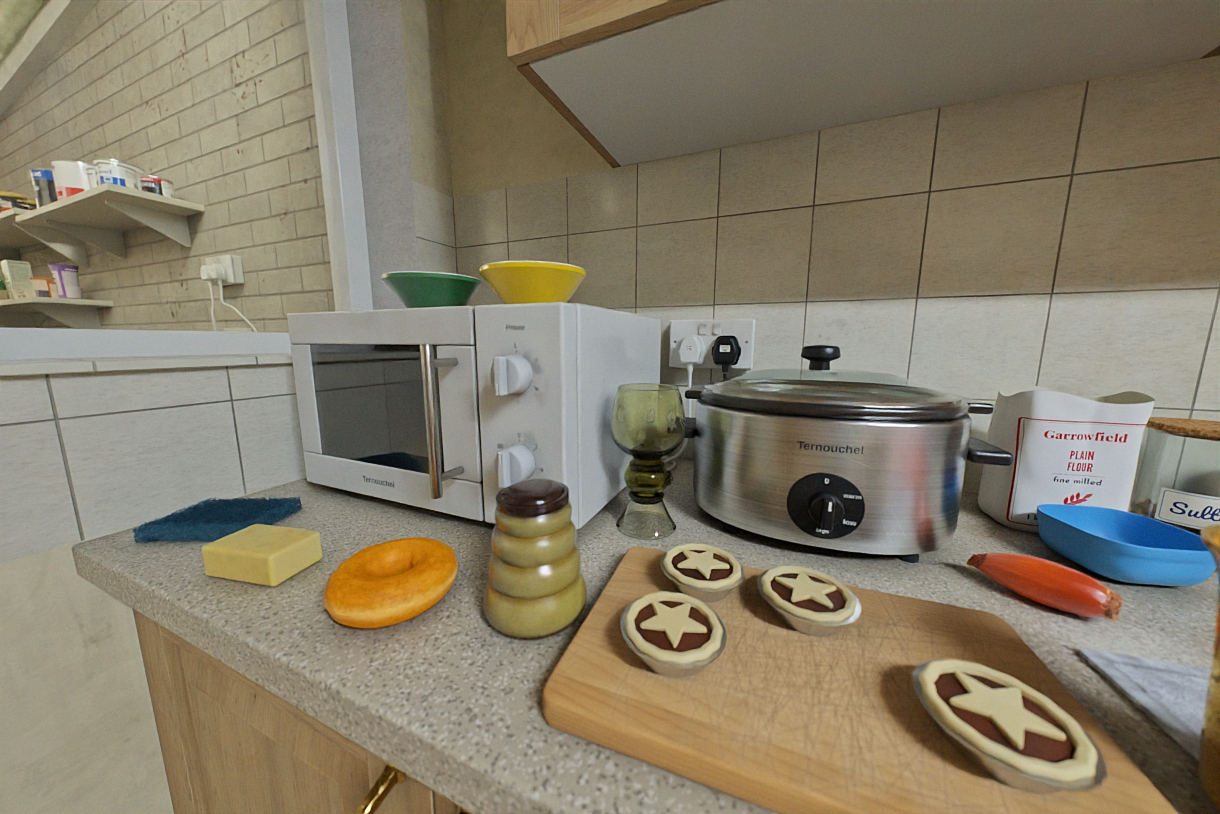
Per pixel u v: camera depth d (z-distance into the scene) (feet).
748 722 0.710
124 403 1.540
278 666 0.932
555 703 0.749
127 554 1.372
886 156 1.919
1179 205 1.575
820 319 2.127
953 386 1.941
